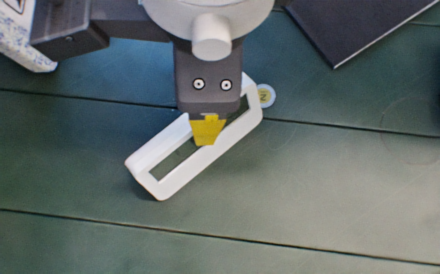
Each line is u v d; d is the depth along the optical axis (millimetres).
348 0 470
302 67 463
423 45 465
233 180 435
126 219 429
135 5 248
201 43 201
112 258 420
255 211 427
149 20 246
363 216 423
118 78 467
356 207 425
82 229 428
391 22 462
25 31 421
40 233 428
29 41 247
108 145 449
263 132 447
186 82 260
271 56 468
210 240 421
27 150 450
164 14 214
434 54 462
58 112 459
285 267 413
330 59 454
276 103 454
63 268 419
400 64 461
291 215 425
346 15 466
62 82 468
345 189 430
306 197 429
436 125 443
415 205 424
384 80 457
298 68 463
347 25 463
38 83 468
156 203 432
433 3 475
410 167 433
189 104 265
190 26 213
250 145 444
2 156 449
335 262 412
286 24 477
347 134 444
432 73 457
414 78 456
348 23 463
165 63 469
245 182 435
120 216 430
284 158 439
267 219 425
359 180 432
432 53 463
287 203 428
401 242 415
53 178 442
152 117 455
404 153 437
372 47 467
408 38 468
